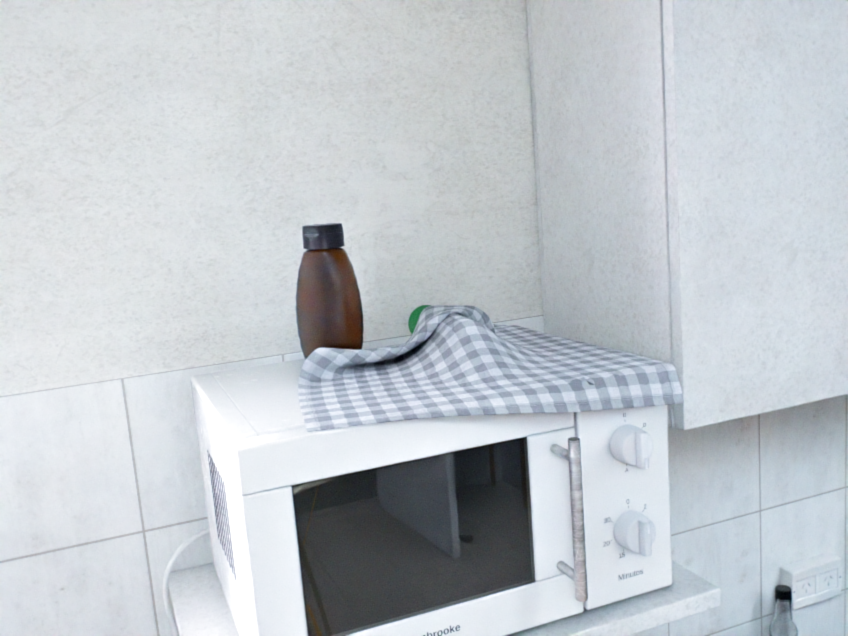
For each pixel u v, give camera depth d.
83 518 1.029
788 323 1.006
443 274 1.169
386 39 1.097
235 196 1.049
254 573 0.730
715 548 1.422
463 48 1.138
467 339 0.921
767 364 1.002
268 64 1.044
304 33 1.056
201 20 1.008
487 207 1.182
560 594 0.856
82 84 0.968
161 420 1.050
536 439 0.822
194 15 1.005
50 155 0.965
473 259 1.184
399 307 1.151
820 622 1.541
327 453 0.742
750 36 0.932
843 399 1.491
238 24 1.025
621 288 1.042
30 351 0.983
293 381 0.934
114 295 1.010
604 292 1.078
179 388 1.053
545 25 1.123
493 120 1.169
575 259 1.131
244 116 1.041
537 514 0.833
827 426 1.485
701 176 0.931
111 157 0.990
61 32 0.954
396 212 1.132
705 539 1.411
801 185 0.987
